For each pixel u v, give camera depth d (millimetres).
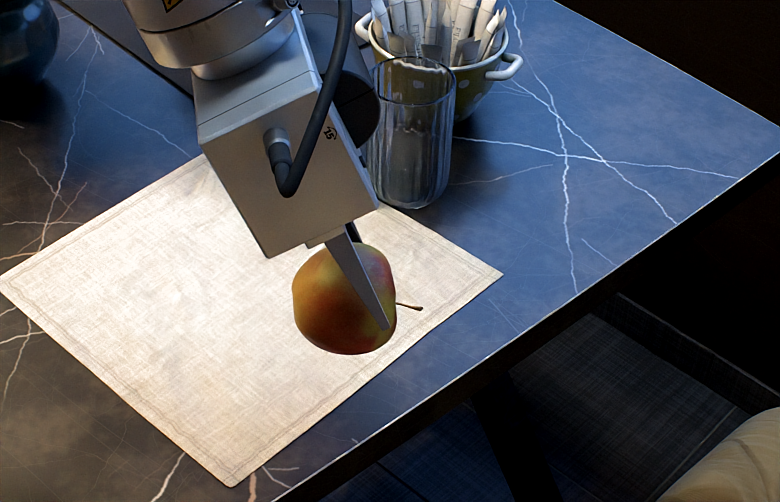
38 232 867
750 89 1457
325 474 718
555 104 1011
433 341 796
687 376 1784
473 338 799
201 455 715
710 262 1651
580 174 938
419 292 829
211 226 876
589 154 958
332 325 608
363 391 760
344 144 500
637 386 1767
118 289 822
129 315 803
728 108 1019
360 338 612
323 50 534
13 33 940
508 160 948
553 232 883
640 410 1731
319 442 728
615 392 1757
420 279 839
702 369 1756
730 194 940
